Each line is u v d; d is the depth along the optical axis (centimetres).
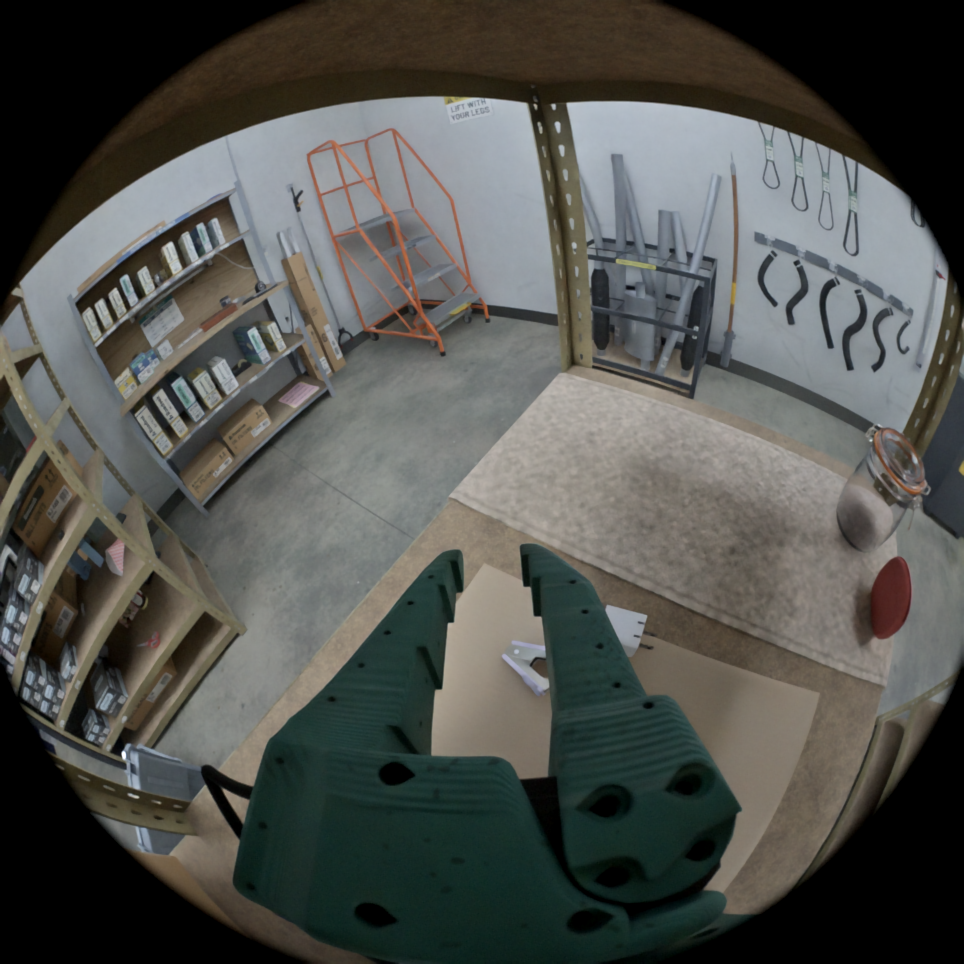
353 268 257.4
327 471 193.4
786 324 146.1
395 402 223.7
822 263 104.0
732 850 13.4
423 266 283.6
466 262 244.5
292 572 153.0
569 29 8.8
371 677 6.2
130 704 80.8
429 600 8.2
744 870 10.8
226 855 16.2
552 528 40.3
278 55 6.1
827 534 31.0
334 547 158.7
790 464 38.8
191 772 79.7
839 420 151.4
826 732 17.5
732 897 8.6
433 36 9.7
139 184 84.9
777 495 36.5
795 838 10.5
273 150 148.9
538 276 233.4
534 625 33.9
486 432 190.5
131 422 130.4
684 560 34.5
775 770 17.7
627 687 5.3
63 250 60.1
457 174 198.2
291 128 146.3
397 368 252.2
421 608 7.9
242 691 115.4
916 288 58.2
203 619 131.9
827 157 54.6
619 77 19.6
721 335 181.8
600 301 182.0
